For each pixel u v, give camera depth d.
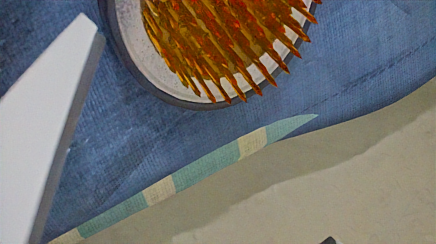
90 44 0.061
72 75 0.054
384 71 0.174
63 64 0.054
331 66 0.164
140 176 0.153
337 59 0.164
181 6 0.117
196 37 0.113
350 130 0.242
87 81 0.058
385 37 0.168
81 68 0.056
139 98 0.141
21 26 0.121
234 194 0.229
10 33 0.120
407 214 0.194
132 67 0.123
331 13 0.155
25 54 0.124
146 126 0.145
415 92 0.250
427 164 0.211
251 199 0.224
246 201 0.224
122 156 0.146
